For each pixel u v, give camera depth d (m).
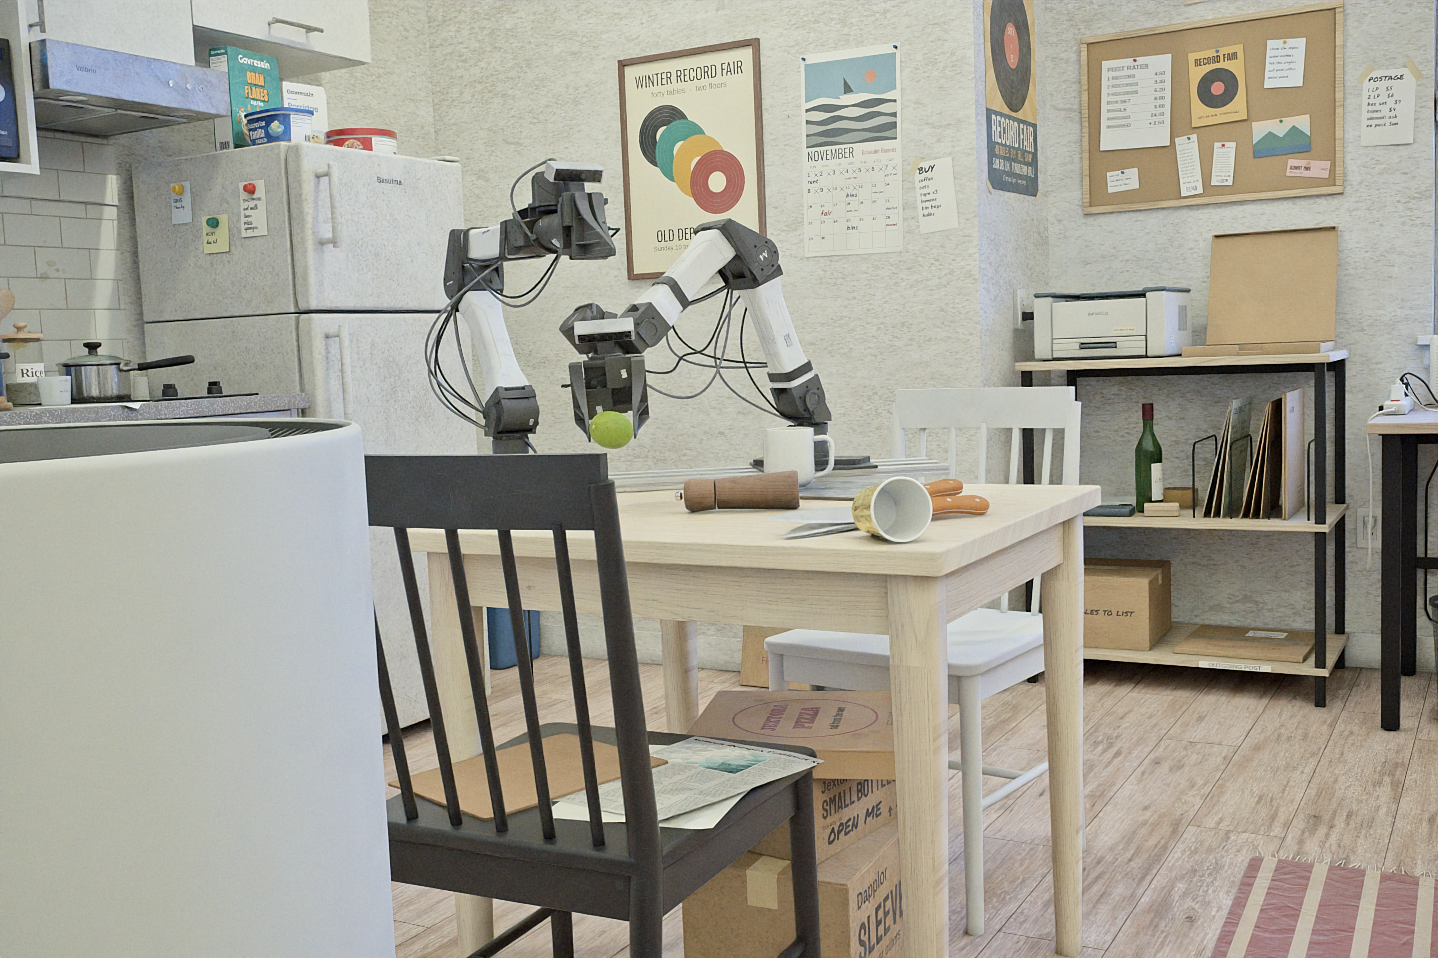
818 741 2.005
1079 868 2.213
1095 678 3.986
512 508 1.423
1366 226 3.875
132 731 0.296
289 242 3.332
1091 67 4.187
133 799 0.296
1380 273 3.870
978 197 3.754
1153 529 4.246
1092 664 4.155
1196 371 4.101
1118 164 4.177
